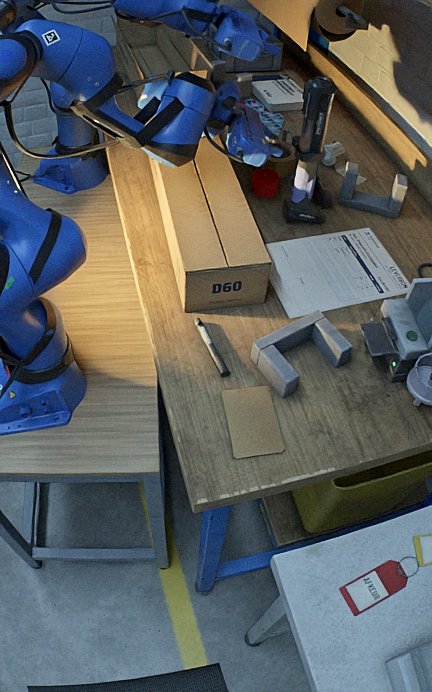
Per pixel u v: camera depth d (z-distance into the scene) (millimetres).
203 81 922
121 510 1681
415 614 726
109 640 1413
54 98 1202
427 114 1296
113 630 1435
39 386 973
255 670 1376
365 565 781
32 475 974
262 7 1433
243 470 846
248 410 910
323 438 887
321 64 1686
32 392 975
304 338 998
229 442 876
